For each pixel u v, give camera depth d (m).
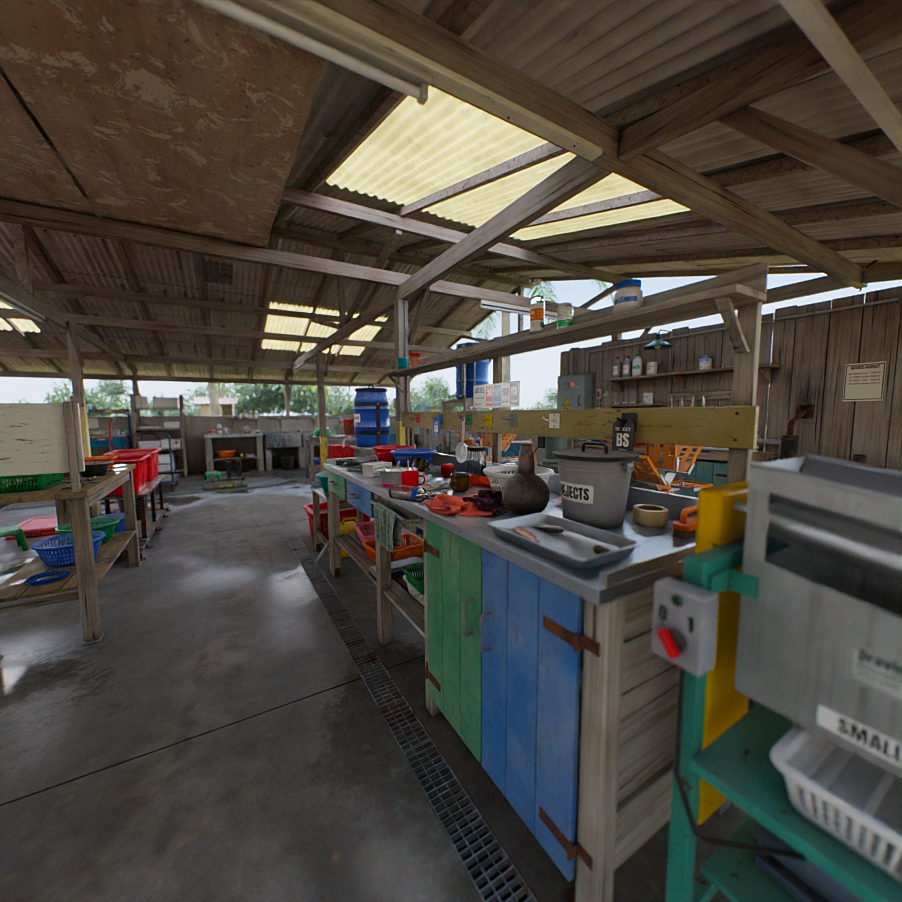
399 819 1.150
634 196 2.210
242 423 8.469
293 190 2.757
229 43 1.127
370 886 0.985
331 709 1.583
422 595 1.811
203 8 1.024
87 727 1.495
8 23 1.072
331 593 2.619
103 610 2.398
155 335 6.215
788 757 0.645
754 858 0.794
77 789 1.245
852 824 0.598
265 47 1.138
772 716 0.817
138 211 2.190
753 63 1.076
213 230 2.432
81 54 1.170
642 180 1.580
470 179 2.290
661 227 2.866
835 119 1.355
